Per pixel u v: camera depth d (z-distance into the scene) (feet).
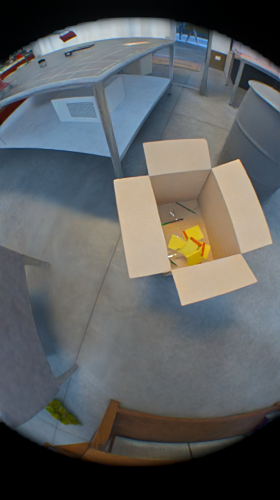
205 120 4.087
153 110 4.256
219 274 1.949
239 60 3.133
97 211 3.527
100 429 1.462
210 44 2.007
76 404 2.514
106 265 3.262
